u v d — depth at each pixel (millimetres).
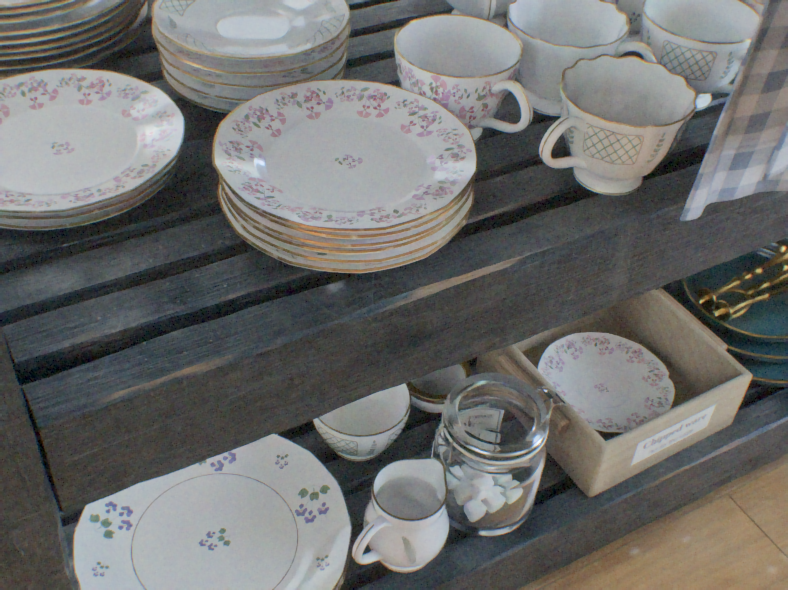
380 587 844
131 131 654
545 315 662
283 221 549
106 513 850
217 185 646
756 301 1088
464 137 621
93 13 703
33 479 509
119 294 565
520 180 669
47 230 603
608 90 676
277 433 962
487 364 1010
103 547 827
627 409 989
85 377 517
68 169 620
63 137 645
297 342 553
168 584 812
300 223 546
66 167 621
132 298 563
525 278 625
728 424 997
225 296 569
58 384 513
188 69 679
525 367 946
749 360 1057
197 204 630
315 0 726
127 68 748
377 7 844
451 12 851
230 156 594
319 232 553
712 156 588
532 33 745
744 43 692
